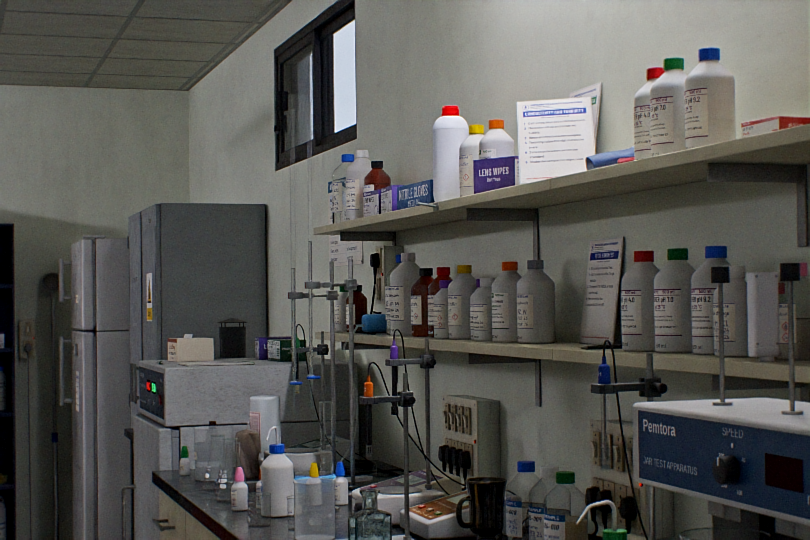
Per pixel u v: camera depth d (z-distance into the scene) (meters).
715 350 2.230
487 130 3.558
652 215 2.736
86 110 7.658
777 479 1.489
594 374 2.983
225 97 6.816
